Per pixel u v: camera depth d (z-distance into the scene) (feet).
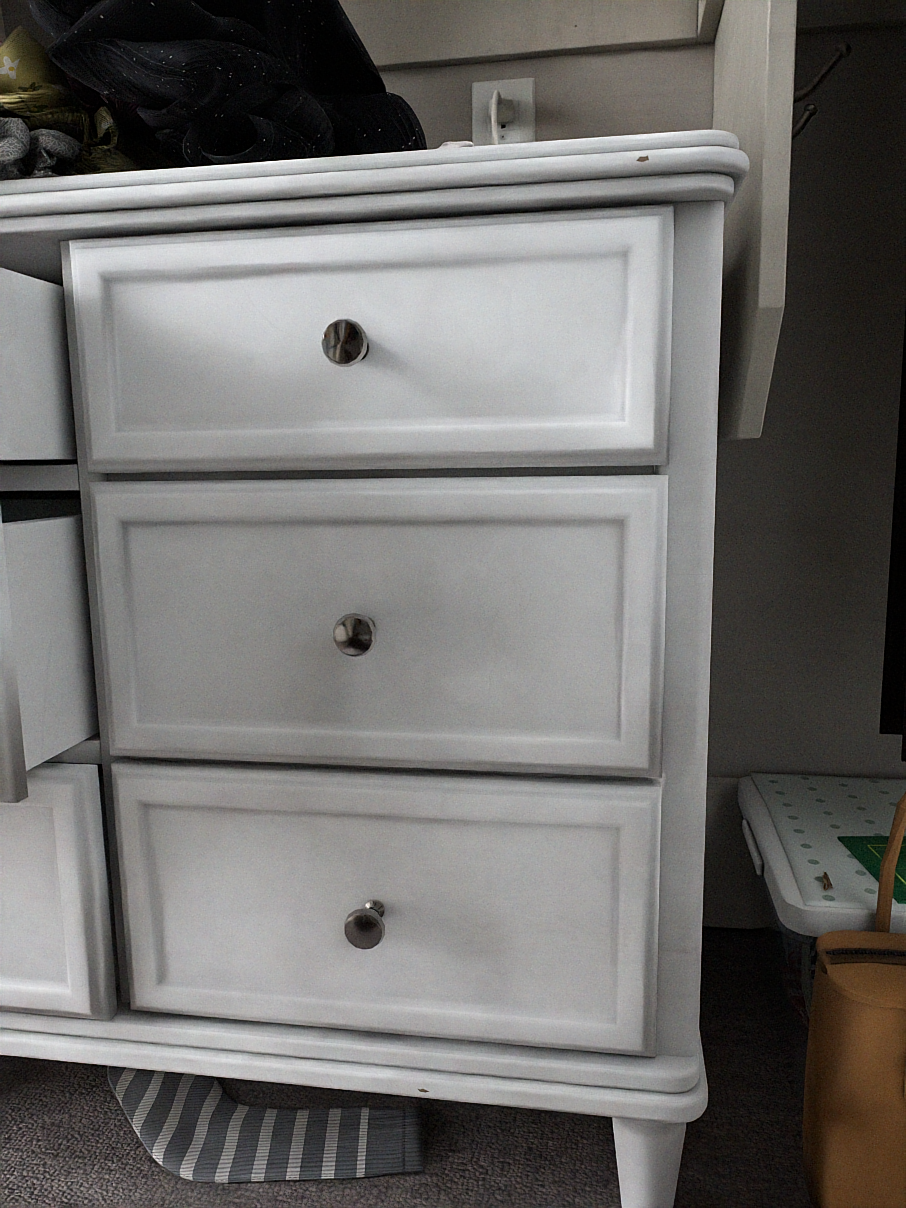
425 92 3.435
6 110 1.980
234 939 2.205
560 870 2.039
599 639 1.941
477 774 2.080
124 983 2.343
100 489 2.075
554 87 3.358
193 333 1.979
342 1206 2.366
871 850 2.829
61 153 1.958
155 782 2.155
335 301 1.917
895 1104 2.129
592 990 2.073
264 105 1.878
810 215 3.287
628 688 1.931
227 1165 2.492
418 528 1.967
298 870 2.147
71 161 2.000
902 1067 2.114
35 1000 2.250
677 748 1.994
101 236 2.020
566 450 1.874
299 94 1.871
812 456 3.418
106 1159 2.538
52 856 2.194
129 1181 2.460
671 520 1.918
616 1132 2.222
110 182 1.913
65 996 2.234
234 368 1.976
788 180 2.133
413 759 2.041
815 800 3.260
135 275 1.968
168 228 1.960
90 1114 2.714
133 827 2.182
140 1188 2.435
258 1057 2.215
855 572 3.459
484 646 1.985
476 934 2.098
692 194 1.766
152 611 2.101
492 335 1.876
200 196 1.870
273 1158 2.513
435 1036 2.165
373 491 1.959
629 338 1.821
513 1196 2.389
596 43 3.254
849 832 2.983
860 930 2.483
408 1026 2.147
